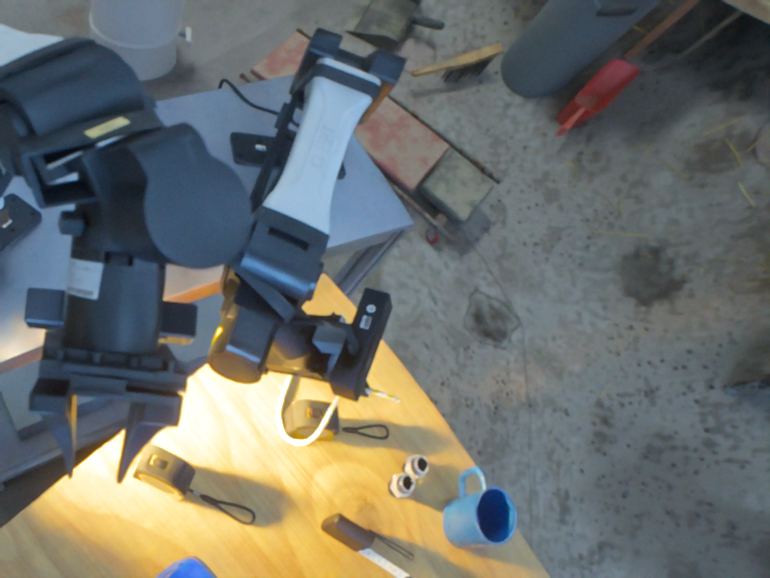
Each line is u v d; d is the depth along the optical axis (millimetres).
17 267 852
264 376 835
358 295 1776
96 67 279
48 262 854
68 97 279
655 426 1723
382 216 876
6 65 292
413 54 1949
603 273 1809
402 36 1961
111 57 280
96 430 1552
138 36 1693
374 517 807
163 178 251
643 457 1706
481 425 1718
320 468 817
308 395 832
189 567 648
